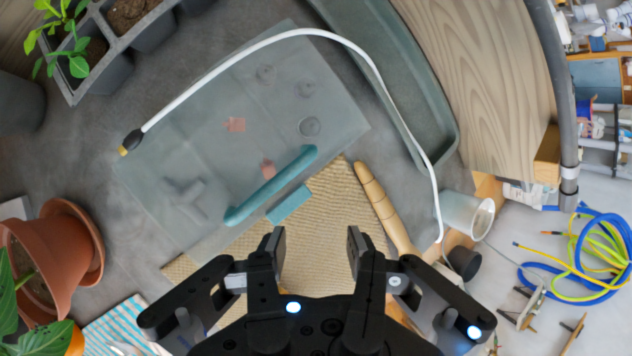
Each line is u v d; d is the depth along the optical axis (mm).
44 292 95
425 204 269
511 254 1318
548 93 100
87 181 161
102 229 175
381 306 62
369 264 95
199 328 65
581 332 418
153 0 108
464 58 163
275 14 178
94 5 86
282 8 178
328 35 161
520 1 72
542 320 738
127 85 156
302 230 228
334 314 67
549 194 1311
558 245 971
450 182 275
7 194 117
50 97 126
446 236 1508
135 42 122
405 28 190
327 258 245
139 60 154
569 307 611
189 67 170
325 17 170
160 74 164
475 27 127
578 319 495
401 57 215
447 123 237
